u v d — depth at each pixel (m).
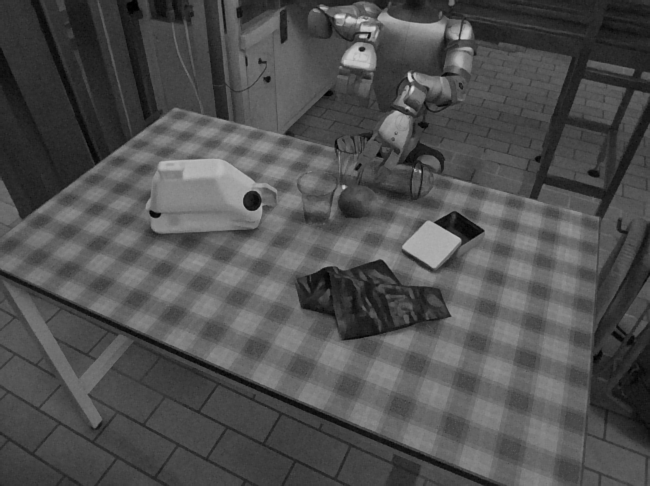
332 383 0.884
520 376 0.897
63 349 1.881
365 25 1.211
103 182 1.312
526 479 0.761
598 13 1.749
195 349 0.933
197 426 1.666
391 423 0.830
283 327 0.974
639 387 1.585
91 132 1.830
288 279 1.066
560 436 0.812
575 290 1.051
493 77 3.672
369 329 0.964
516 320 0.991
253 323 0.980
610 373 1.828
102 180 1.319
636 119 3.257
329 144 2.958
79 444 1.609
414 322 0.971
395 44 1.376
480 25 2.022
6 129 1.556
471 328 0.976
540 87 3.569
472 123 3.165
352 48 1.194
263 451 1.607
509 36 1.998
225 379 0.947
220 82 2.117
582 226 1.204
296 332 0.965
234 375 0.897
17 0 1.433
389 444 0.817
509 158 2.877
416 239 1.128
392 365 0.913
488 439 0.809
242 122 2.390
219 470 1.559
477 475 0.766
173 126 1.525
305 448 1.616
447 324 0.983
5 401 1.714
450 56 1.307
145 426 1.662
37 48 1.545
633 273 1.350
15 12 1.440
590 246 1.152
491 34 2.024
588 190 2.179
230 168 1.122
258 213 1.156
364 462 1.584
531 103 3.383
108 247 1.131
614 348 1.911
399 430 0.821
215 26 1.964
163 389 1.766
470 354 0.932
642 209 2.550
